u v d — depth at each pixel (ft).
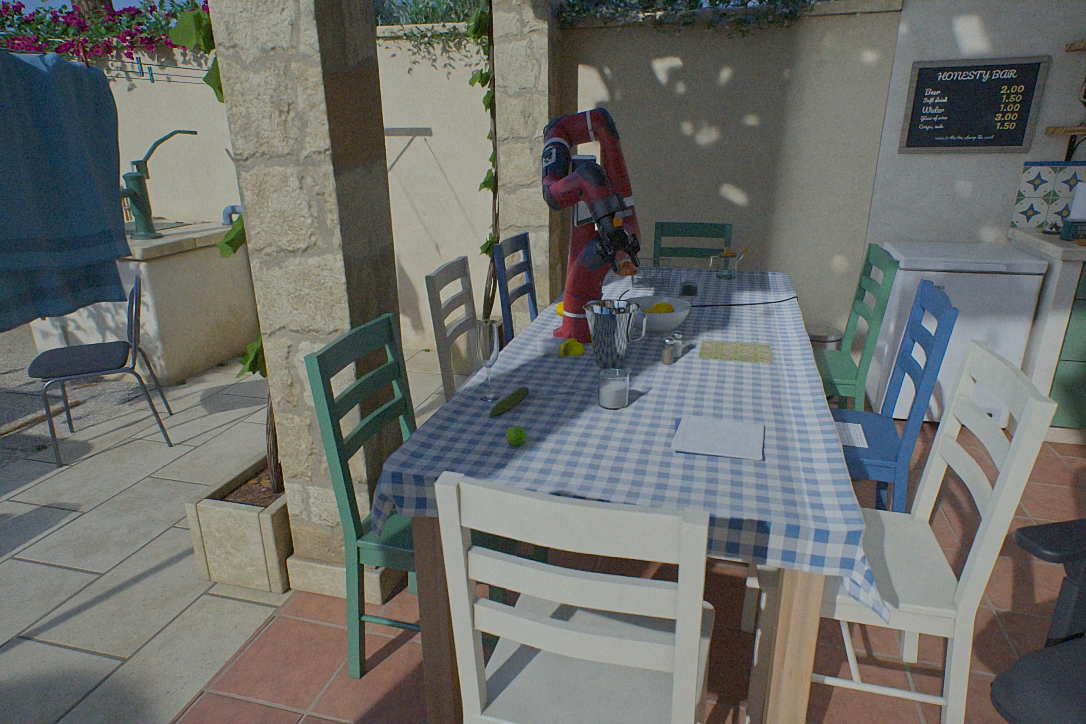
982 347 5.305
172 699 6.110
